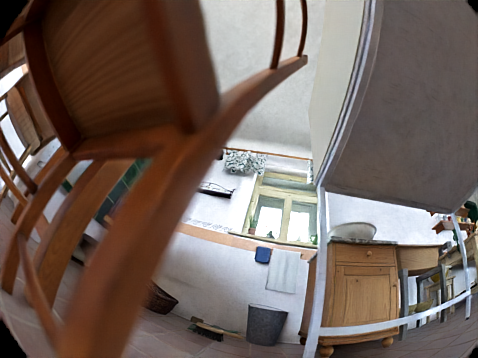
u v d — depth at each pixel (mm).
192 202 129
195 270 1377
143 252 81
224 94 204
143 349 272
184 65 101
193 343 519
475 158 355
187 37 95
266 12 1233
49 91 151
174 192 107
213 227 1680
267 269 1386
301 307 1133
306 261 1415
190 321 1015
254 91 229
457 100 277
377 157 630
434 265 799
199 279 1322
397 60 330
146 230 84
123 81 164
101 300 50
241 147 2554
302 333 892
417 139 493
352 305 686
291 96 1929
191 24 93
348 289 757
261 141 2542
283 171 2306
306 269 1363
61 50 111
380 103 466
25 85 273
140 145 166
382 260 836
